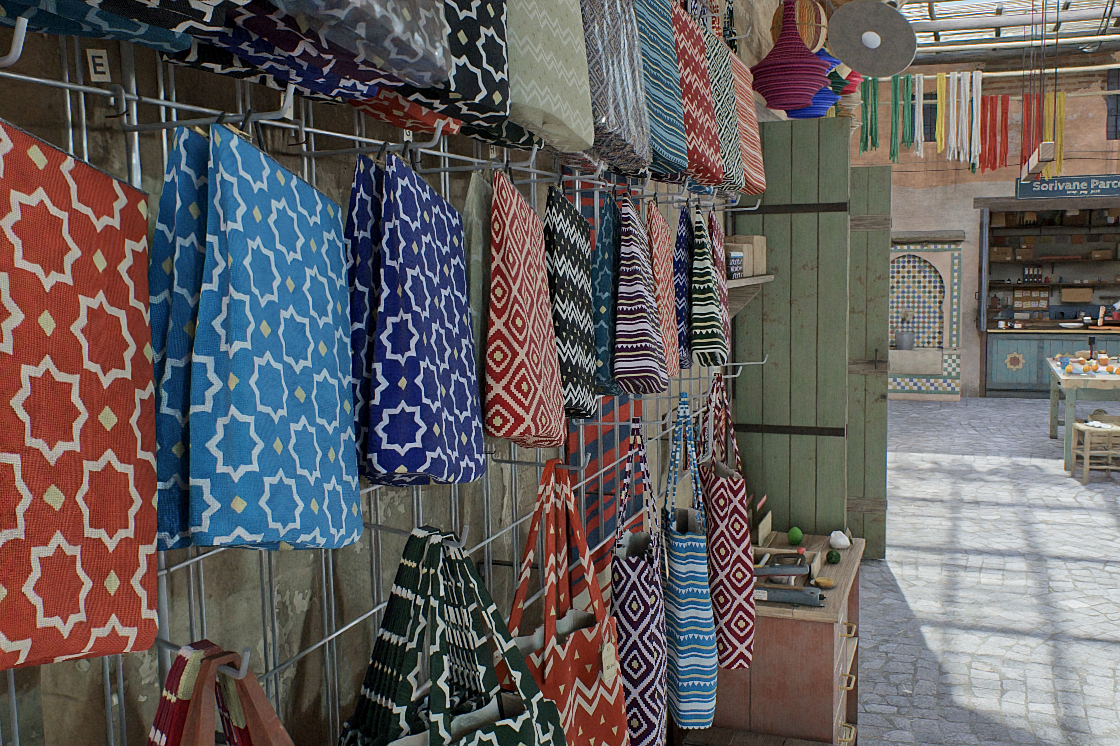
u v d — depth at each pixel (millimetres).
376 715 1058
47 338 598
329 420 846
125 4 654
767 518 3867
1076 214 12849
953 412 11991
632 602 1757
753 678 3177
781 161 3905
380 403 957
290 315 814
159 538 735
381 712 1052
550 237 1444
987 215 12425
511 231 1218
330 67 880
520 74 1271
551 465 1443
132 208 705
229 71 898
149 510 669
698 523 2098
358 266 980
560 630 1526
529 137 1438
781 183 3913
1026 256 14577
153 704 1088
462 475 1033
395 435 953
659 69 1869
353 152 1050
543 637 1513
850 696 3893
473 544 1786
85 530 608
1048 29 11809
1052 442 10013
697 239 2116
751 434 4059
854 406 6222
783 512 4045
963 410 12112
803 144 3868
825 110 4485
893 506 7622
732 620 2387
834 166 3835
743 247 3415
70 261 629
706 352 2094
